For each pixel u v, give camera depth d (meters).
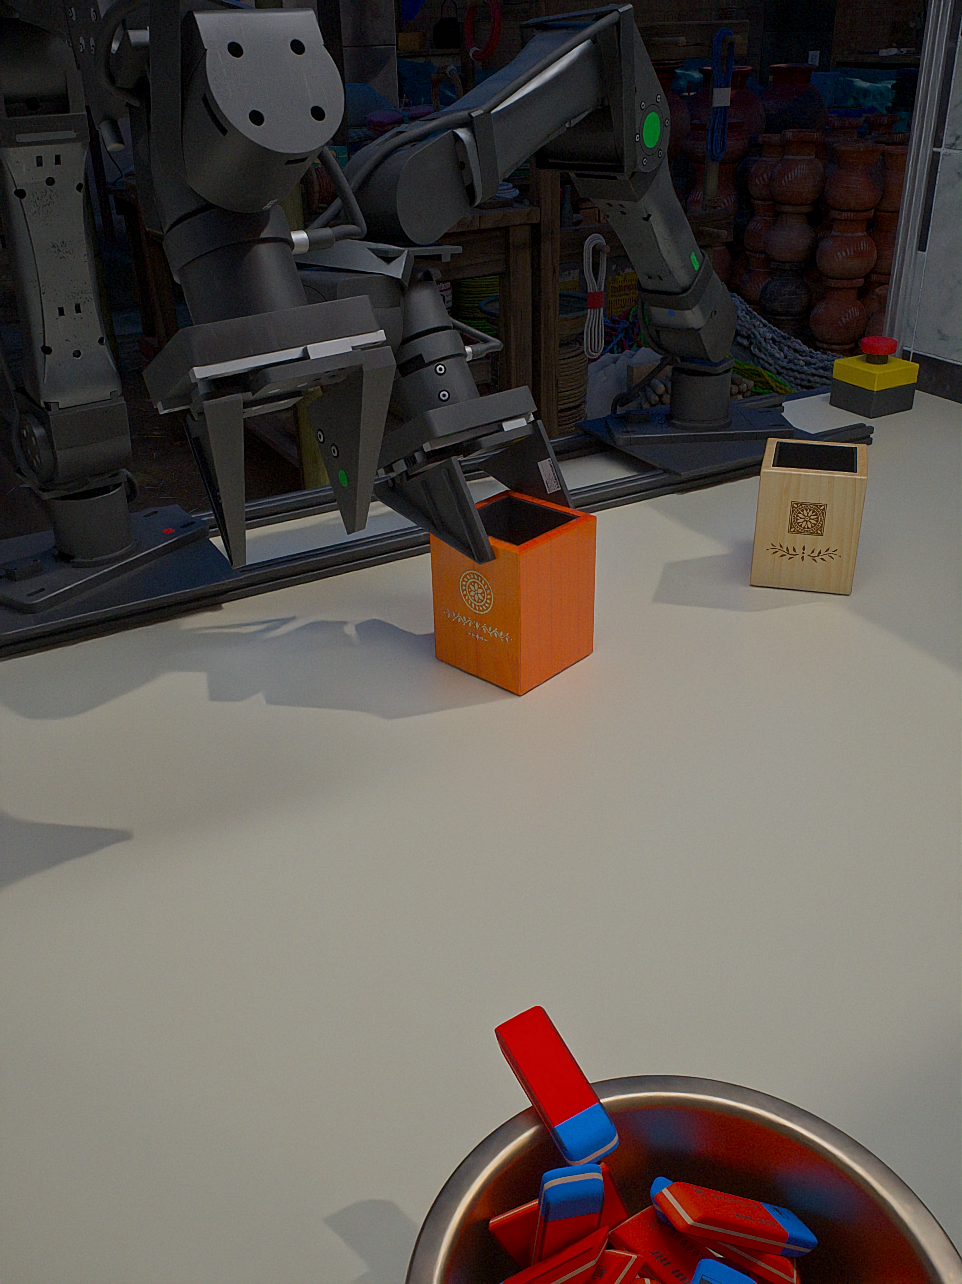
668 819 0.669
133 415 4.023
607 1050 0.520
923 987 0.548
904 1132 0.477
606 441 1.197
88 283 0.807
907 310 1.387
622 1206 0.414
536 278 2.792
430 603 0.924
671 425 1.189
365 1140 0.481
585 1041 0.525
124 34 0.491
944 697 0.779
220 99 0.458
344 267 0.735
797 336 4.136
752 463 1.163
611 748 0.735
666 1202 0.393
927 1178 0.458
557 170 0.927
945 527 1.034
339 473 0.607
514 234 2.698
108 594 0.893
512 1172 0.402
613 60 0.847
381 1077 0.510
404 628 0.887
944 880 0.615
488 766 0.721
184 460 3.588
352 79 5.665
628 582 0.949
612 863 0.635
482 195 0.786
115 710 0.791
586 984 0.556
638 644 0.855
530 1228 0.390
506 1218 0.387
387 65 5.720
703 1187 0.404
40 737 0.763
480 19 2.731
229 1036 0.533
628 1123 0.421
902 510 1.071
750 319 4.065
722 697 0.786
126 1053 0.525
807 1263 0.417
